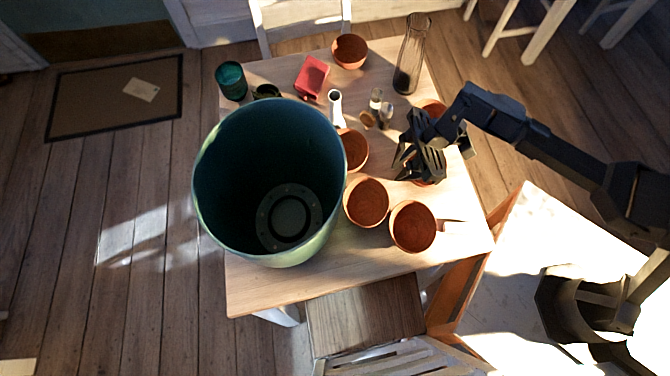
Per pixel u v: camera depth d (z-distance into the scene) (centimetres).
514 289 75.9
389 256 73.1
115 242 151.2
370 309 96.5
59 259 148.1
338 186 66.6
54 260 147.8
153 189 162.5
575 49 204.1
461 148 57.5
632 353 65.7
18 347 133.5
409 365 68.7
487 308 74.1
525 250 79.8
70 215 157.6
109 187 162.9
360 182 76.3
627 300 57.6
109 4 172.7
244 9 189.0
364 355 93.4
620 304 58.2
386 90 92.7
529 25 213.0
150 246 150.5
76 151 171.4
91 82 189.6
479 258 126.9
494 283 76.5
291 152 74.2
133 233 153.3
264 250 72.1
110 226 154.4
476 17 215.9
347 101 91.0
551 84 192.3
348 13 110.0
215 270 146.2
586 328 65.9
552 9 170.3
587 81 193.3
